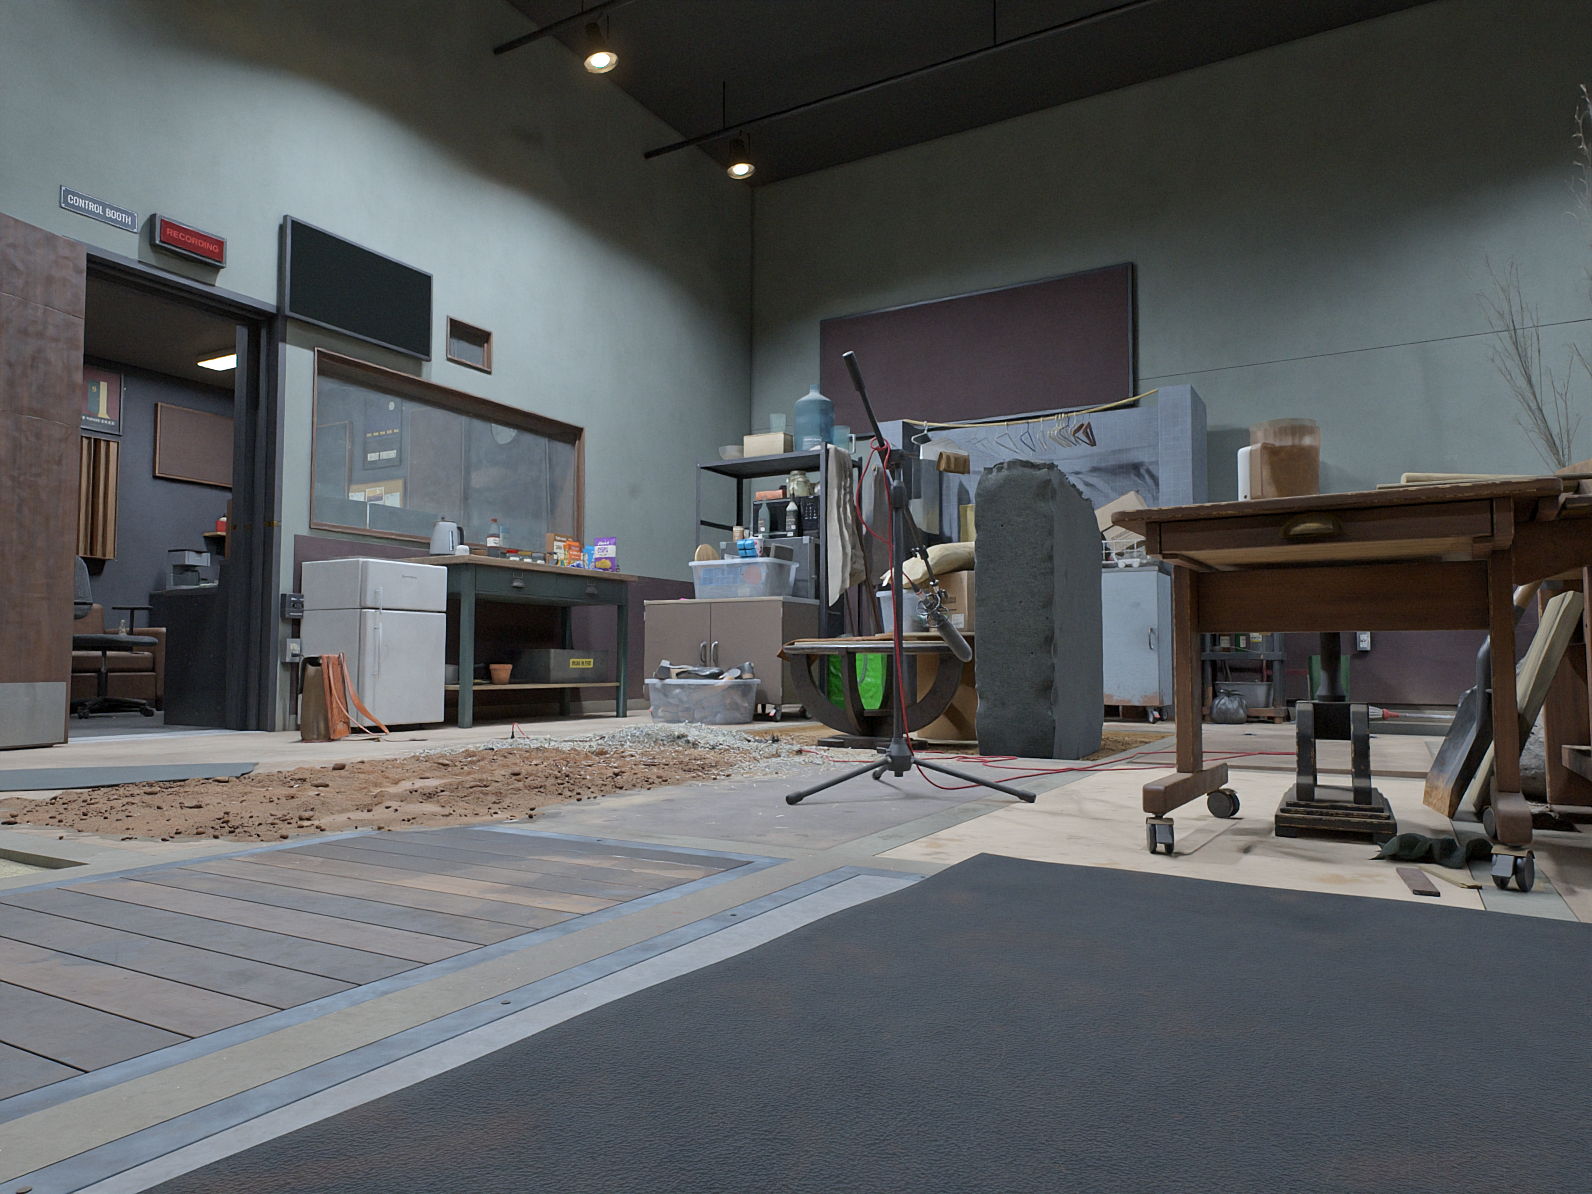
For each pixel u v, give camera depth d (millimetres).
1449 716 6216
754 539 6296
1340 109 6787
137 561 7947
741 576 6310
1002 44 6355
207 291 4834
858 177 8545
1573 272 6134
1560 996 1068
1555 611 2385
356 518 6099
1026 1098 802
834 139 8228
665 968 1160
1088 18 6098
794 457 6801
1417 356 6500
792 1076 841
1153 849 1870
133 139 4570
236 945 1257
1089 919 1361
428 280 5872
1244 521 1837
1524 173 6277
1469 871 1745
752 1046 906
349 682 4770
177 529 8212
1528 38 6305
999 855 1798
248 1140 747
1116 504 6167
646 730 4145
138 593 7947
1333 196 6780
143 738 4582
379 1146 723
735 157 7245
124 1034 960
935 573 5078
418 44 5935
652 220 7804
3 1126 774
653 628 6432
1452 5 6508
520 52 6641
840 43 6968
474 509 7703
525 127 6661
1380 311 6613
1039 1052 898
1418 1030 963
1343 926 1341
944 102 7689
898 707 2706
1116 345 7373
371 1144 726
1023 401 7694
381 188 5686
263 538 5112
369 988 1090
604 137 7341
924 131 8103
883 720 4678
